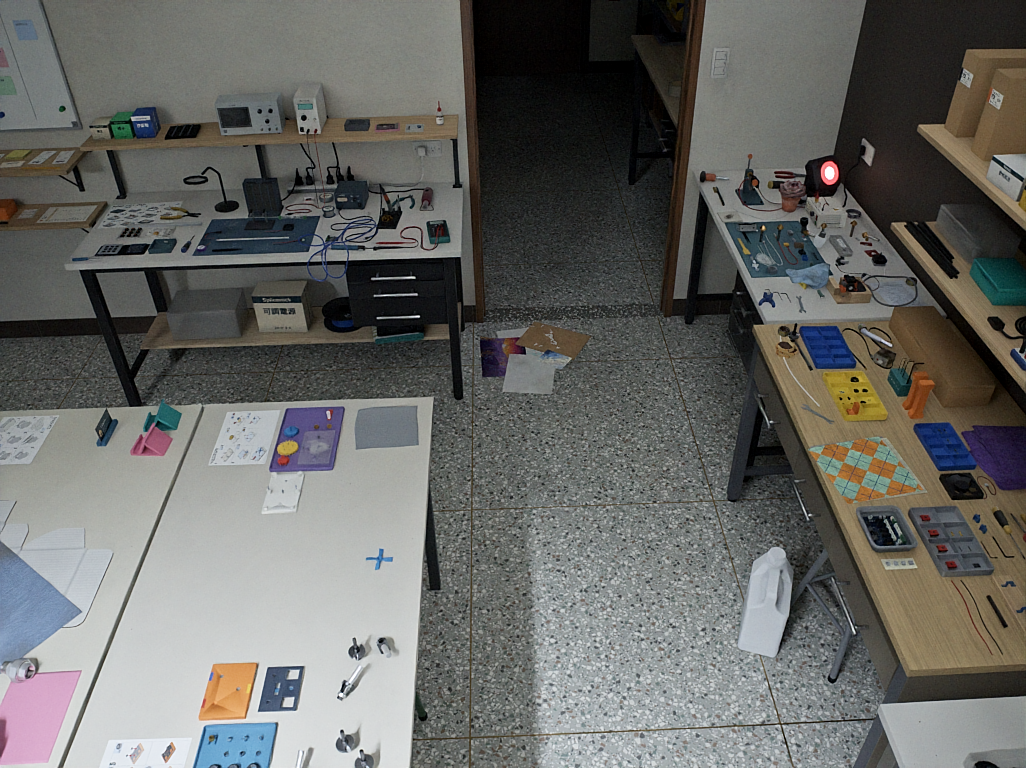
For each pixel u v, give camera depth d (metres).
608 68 7.087
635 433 3.469
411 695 1.675
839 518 2.071
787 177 3.600
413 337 3.727
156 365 3.894
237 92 3.417
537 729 2.446
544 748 2.399
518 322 4.130
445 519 3.107
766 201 3.437
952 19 2.671
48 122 3.447
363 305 3.350
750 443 2.975
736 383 3.722
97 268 3.173
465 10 3.251
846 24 3.337
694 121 3.560
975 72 2.143
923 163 2.896
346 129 3.355
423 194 3.481
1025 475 2.117
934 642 1.773
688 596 2.814
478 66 7.031
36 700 1.673
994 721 1.628
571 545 2.999
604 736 2.425
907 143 3.003
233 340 3.745
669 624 2.727
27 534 2.027
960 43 2.632
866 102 3.322
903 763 1.567
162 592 1.885
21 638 1.785
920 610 1.839
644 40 4.767
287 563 1.947
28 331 4.074
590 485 3.235
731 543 2.994
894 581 1.903
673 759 2.366
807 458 2.328
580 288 4.371
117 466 2.214
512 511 3.134
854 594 2.022
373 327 3.772
